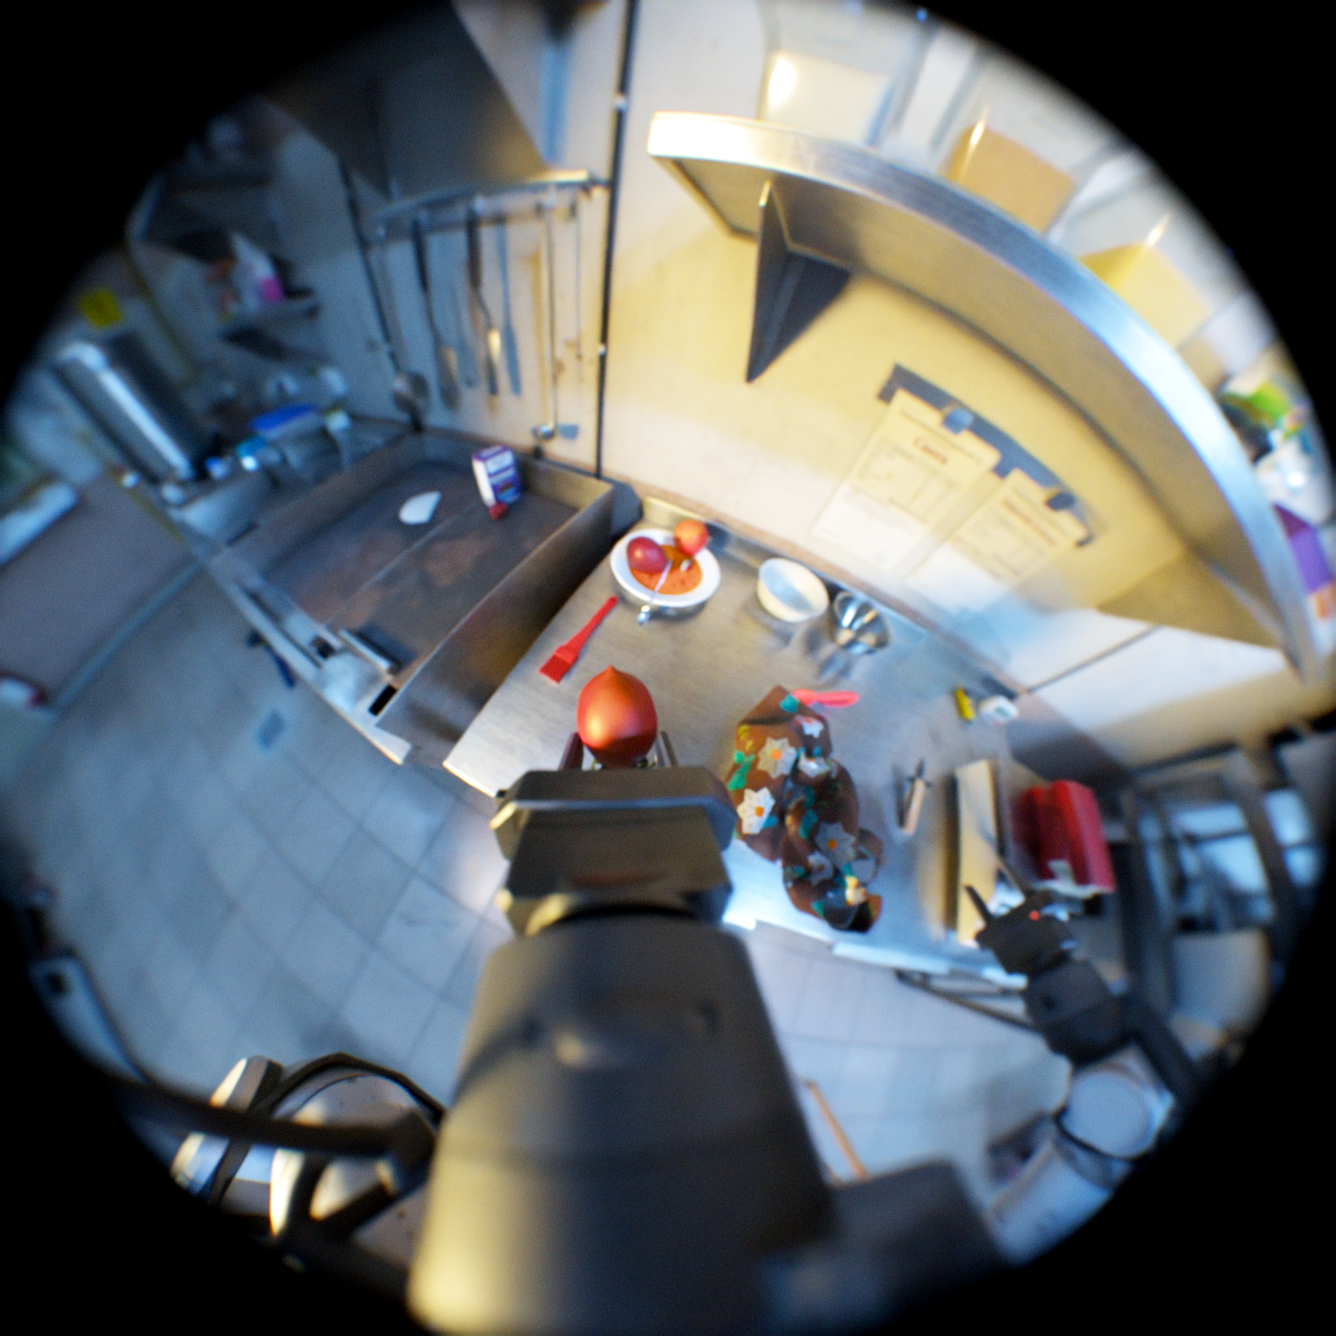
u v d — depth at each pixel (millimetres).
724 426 472
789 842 373
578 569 631
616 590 556
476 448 626
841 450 421
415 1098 81
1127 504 215
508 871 84
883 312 246
